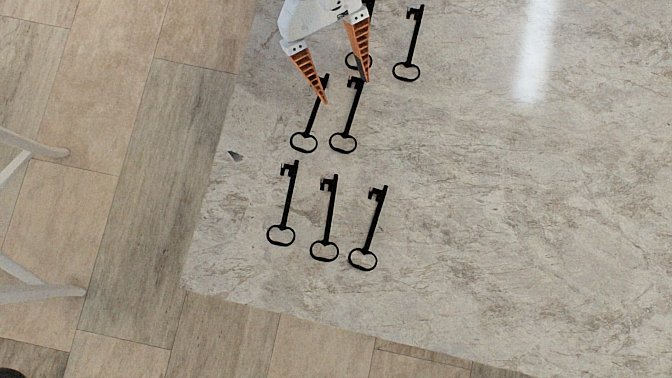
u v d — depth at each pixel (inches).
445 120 31.30
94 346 60.96
